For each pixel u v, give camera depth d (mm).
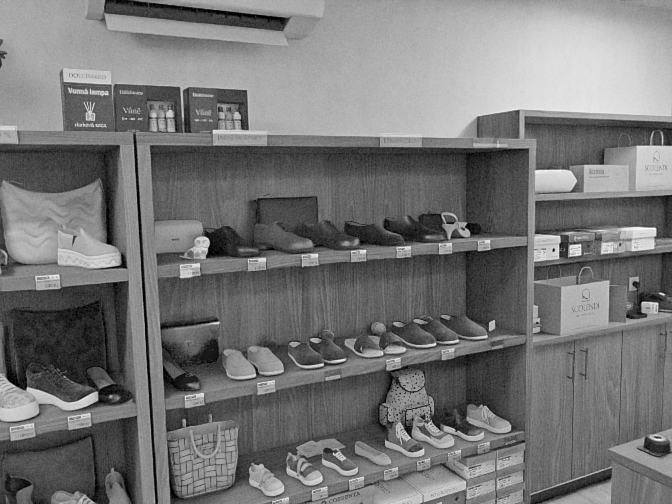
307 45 2630
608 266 3616
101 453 2364
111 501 2183
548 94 3293
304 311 2708
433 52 2929
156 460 2031
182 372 2216
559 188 3019
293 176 2624
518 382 2823
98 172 2265
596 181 3131
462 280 3102
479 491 2716
